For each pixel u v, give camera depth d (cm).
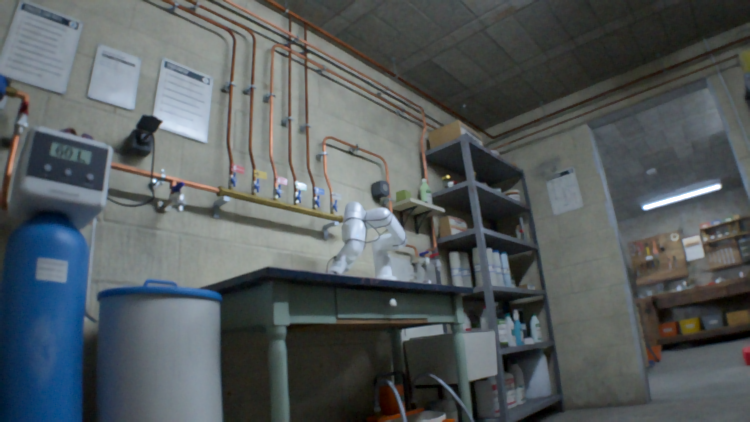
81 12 142.6
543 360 282.5
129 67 153.0
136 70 155.0
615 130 391.1
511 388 259.7
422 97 318.8
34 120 122.8
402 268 243.9
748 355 303.0
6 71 117.8
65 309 91.4
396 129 281.3
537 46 268.7
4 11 120.5
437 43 261.5
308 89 227.8
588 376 278.9
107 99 143.6
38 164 91.7
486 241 277.4
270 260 180.3
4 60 117.8
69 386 87.7
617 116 306.7
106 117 142.4
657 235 676.8
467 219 319.1
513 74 297.7
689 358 449.6
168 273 145.7
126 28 156.1
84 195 99.0
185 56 174.6
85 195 99.2
